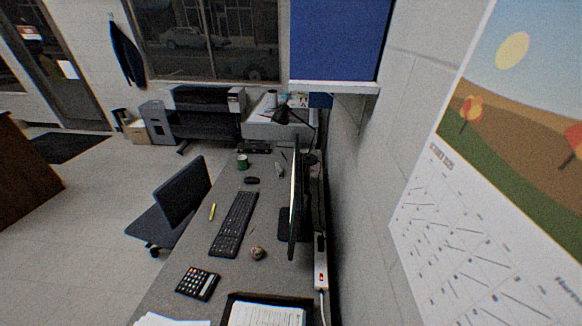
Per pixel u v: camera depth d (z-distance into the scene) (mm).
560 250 149
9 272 1576
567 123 150
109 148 3106
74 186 2392
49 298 1434
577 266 139
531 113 174
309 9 505
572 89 148
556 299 149
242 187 1352
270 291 833
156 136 3096
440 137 291
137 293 1468
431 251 294
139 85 2921
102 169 2671
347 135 970
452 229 256
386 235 459
